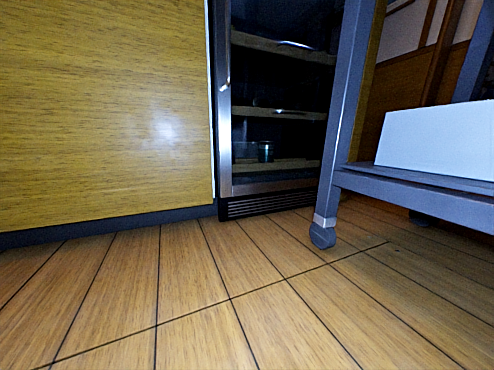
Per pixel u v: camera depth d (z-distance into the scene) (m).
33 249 0.435
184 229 0.536
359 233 0.523
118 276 0.353
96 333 0.251
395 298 0.310
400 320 0.273
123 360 0.221
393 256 0.421
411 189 0.248
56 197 0.389
